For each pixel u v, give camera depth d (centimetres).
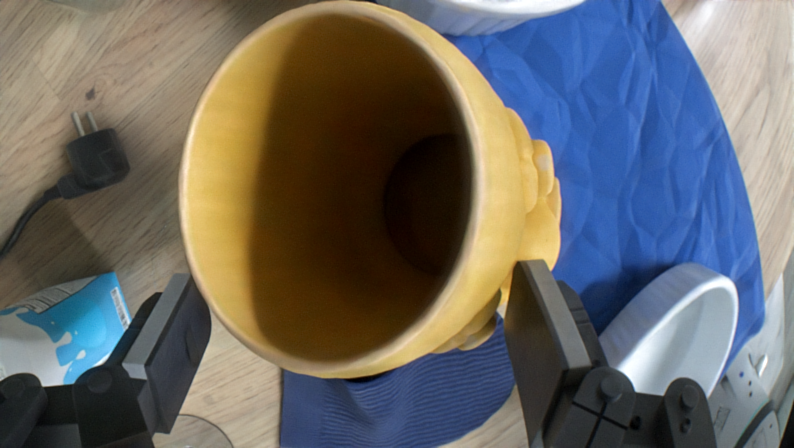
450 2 12.8
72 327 28.6
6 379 9.9
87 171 30.8
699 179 10.3
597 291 16.0
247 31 27.2
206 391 32.3
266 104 12.7
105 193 34.8
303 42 10.5
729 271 7.9
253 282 12.3
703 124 9.7
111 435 7.6
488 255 5.9
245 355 30.3
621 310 14.8
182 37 29.6
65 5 34.3
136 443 6.7
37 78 36.8
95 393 8.7
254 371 30.0
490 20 14.5
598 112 15.3
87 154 30.8
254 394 30.2
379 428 23.5
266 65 11.4
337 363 7.8
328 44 10.5
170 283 11.7
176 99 30.6
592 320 16.2
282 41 10.4
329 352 9.3
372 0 22.4
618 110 14.3
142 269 34.0
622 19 13.1
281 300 12.2
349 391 23.2
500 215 5.8
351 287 13.5
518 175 6.5
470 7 12.3
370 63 11.2
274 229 13.9
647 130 13.1
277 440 29.5
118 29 32.2
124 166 31.2
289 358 8.9
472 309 6.6
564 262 17.4
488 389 20.2
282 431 28.8
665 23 10.8
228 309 10.8
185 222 12.0
